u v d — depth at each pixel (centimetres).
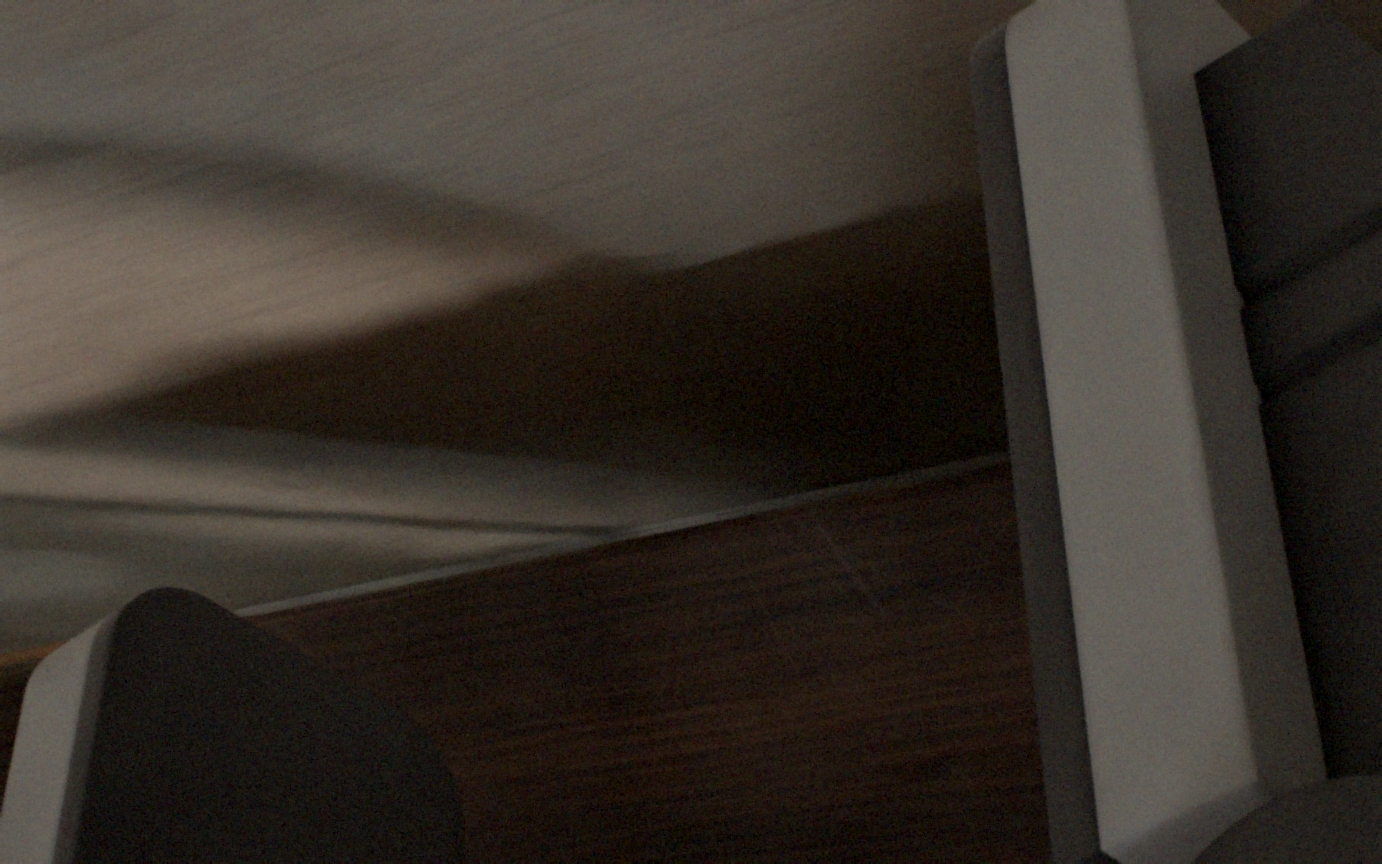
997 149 9.0
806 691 49.6
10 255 59.5
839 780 49.0
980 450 101.5
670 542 52.0
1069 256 8.4
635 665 52.1
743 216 62.6
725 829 50.5
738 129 55.4
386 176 56.3
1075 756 7.3
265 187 56.2
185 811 11.7
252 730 12.2
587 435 89.8
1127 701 7.3
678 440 92.6
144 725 11.7
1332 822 6.5
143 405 77.5
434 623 55.5
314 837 12.2
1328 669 7.4
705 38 49.3
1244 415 7.9
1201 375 7.8
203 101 50.0
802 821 49.4
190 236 59.5
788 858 49.5
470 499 101.1
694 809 51.0
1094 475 7.8
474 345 73.9
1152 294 8.1
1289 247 8.3
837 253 67.3
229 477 91.0
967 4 48.8
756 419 90.0
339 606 57.4
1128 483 7.7
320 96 50.4
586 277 67.2
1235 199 8.6
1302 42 8.8
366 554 113.2
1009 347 8.4
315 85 49.7
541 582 53.8
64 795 11.4
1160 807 7.0
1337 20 8.7
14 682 63.8
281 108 50.9
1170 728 7.1
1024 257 8.6
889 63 51.9
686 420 88.8
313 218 59.0
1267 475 7.9
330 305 67.4
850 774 48.8
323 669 12.8
